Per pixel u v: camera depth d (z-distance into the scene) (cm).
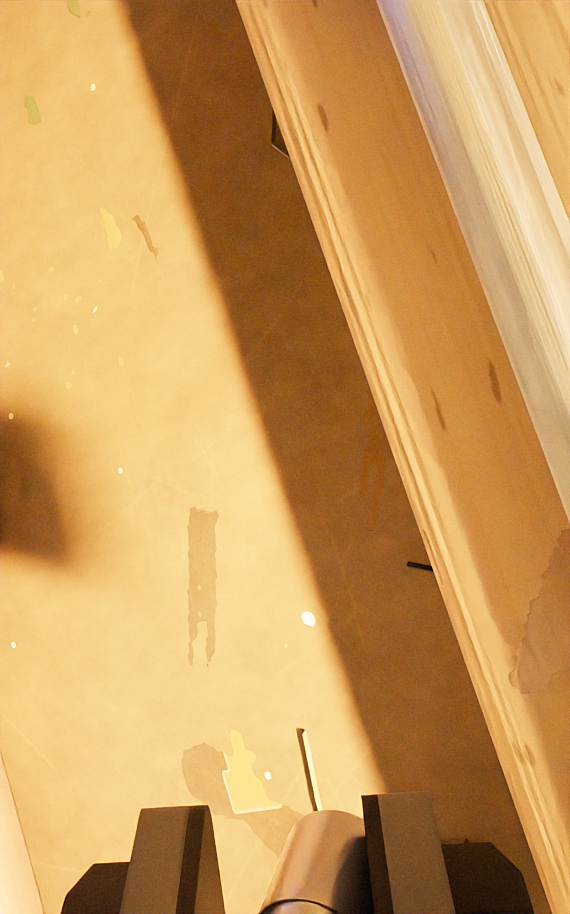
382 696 19.0
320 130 16.5
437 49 14.0
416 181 15.6
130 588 22.5
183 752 21.9
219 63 20.4
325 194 16.5
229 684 21.1
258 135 19.9
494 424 15.1
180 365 21.4
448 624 18.2
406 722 18.8
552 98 14.3
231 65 20.2
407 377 15.9
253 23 17.2
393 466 18.6
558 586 14.7
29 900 24.2
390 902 10.5
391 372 16.0
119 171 22.0
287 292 19.7
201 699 21.5
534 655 14.9
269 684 20.5
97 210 22.5
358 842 12.5
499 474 15.1
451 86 13.9
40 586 24.2
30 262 23.8
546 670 14.9
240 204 20.3
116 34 21.9
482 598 15.4
